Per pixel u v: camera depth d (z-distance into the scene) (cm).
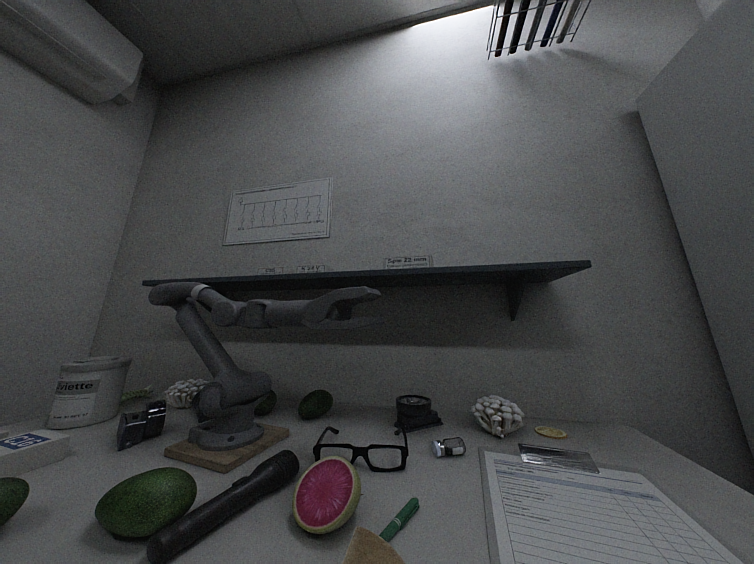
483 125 84.0
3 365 79.4
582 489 34.5
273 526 28.6
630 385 58.5
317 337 78.9
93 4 98.1
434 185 82.6
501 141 81.0
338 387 73.7
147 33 108.0
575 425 56.4
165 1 97.1
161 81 129.6
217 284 72.4
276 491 34.5
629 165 70.4
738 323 50.0
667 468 40.0
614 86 77.0
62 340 92.1
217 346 54.1
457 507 31.6
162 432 52.6
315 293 82.9
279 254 89.9
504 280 64.7
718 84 50.8
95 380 57.5
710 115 52.6
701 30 53.2
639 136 71.7
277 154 102.2
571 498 32.7
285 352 80.2
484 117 84.6
